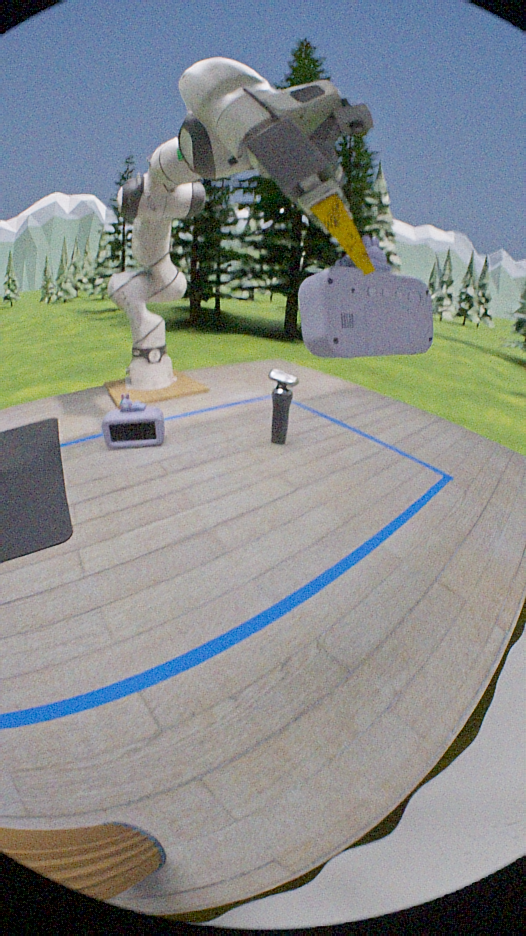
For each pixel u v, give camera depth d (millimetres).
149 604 298
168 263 758
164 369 939
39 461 529
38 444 591
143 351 869
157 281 778
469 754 116
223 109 161
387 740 165
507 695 154
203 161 250
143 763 138
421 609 300
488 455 672
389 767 138
